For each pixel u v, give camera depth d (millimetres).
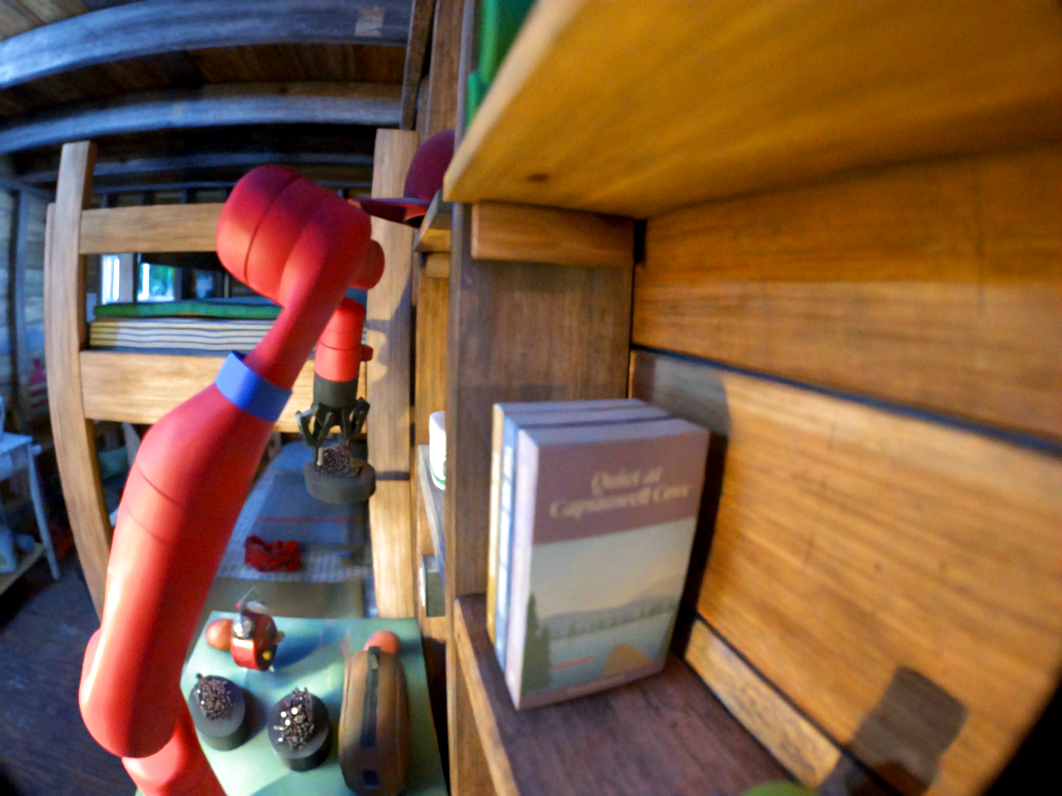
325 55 1305
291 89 1457
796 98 107
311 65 1364
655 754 179
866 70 80
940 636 93
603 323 354
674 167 197
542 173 229
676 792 150
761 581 203
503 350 335
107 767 648
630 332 366
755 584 207
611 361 359
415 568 1163
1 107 961
